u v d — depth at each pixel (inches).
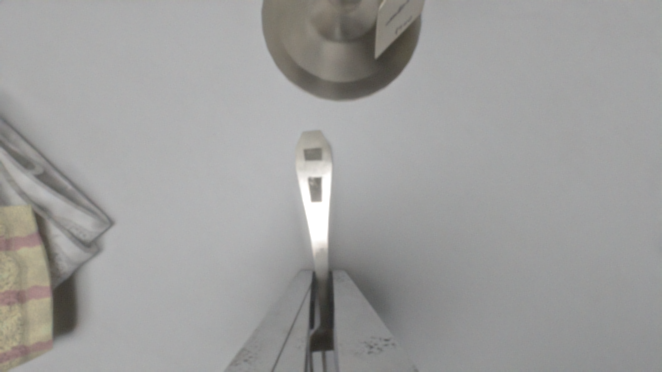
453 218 7.47
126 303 7.41
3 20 6.87
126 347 7.49
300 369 4.13
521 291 7.64
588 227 7.57
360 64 6.63
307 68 6.70
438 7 7.10
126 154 7.16
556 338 7.76
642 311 7.76
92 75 7.01
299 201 7.34
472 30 7.16
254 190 7.29
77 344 7.45
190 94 7.09
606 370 7.85
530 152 7.40
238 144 7.20
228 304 7.47
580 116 7.37
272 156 7.25
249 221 7.34
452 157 7.36
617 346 7.81
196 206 7.28
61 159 7.13
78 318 7.40
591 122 7.38
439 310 7.62
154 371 7.55
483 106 7.29
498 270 7.59
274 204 7.33
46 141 7.09
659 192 7.55
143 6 6.93
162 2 6.93
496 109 7.30
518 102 7.30
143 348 7.50
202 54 7.04
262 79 7.11
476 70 7.22
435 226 7.47
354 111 7.22
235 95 7.12
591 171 7.47
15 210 5.95
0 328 6.13
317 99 7.18
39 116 7.04
